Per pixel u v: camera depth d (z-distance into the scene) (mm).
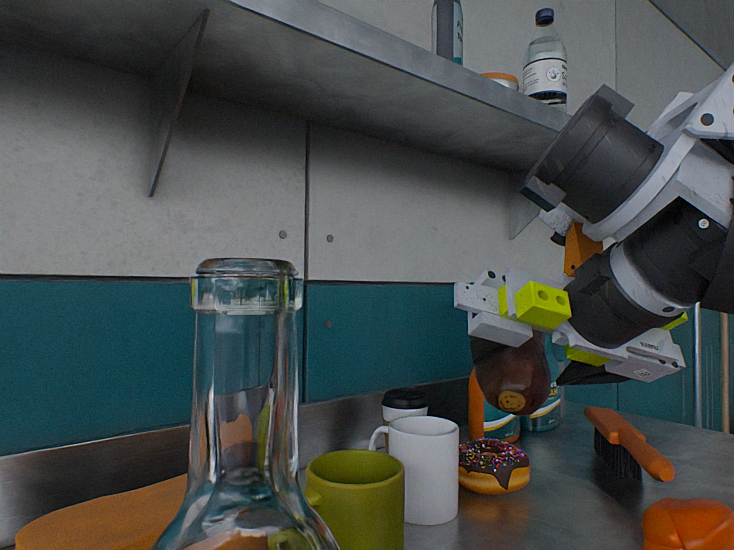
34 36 465
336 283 744
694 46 1727
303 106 639
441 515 515
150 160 551
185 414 583
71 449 495
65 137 510
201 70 535
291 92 593
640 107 1427
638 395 1386
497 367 404
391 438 540
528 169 965
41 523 382
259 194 649
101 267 529
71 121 513
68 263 509
